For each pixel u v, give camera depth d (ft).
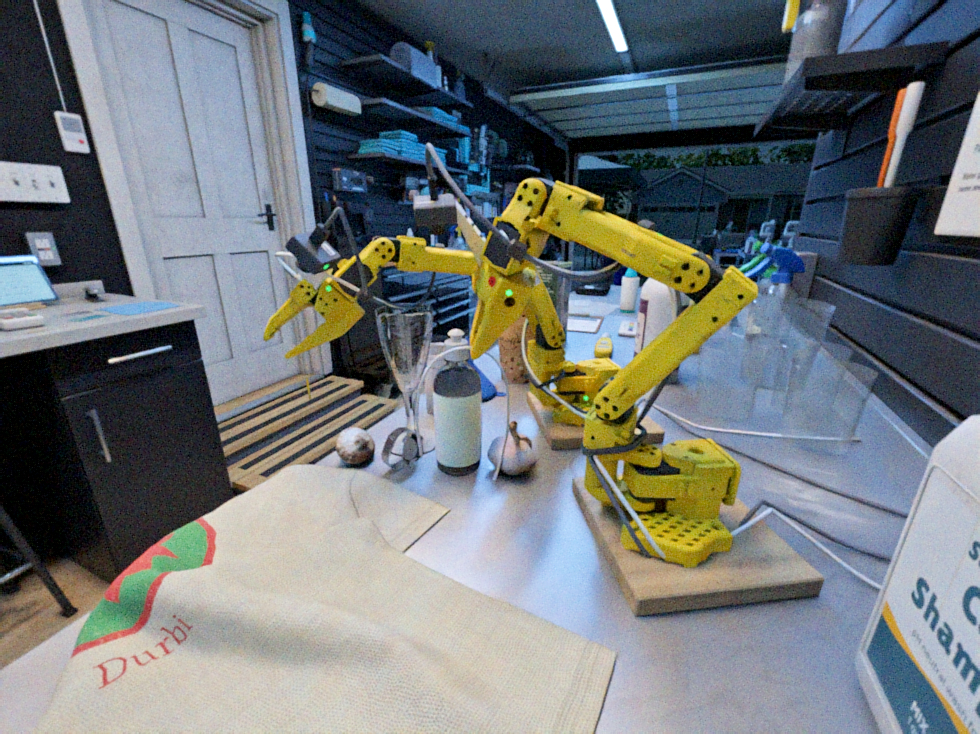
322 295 1.462
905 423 1.609
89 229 5.305
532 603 1.051
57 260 4.958
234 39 7.068
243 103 7.390
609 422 1.147
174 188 6.576
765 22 9.580
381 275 8.269
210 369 7.423
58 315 4.185
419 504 1.405
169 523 4.830
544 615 1.019
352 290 1.443
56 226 5.023
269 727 0.783
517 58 11.746
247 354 8.040
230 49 7.073
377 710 0.808
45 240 4.840
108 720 0.780
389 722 0.790
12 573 3.878
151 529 4.661
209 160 6.955
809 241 3.177
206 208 7.010
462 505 1.413
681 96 12.431
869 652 0.821
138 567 0.995
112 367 4.139
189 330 4.756
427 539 1.261
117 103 5.765
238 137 7.388
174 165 6.535
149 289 5.935
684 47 10.968
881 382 1.836
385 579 1.104
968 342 1.344
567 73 12.923
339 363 9.431
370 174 9.711
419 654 0.872
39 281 4.589
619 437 1.115
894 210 1.687
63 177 5.024
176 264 6.743
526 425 1.968
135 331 4.277
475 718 0.768
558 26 9.810
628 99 12.846
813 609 1.037
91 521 4.343
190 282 6.972
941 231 1.513
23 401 4.174
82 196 5.203
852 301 2.255
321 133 8.356
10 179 4.556
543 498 1.450
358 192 9.334
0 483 4.872
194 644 0.913
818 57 1.825
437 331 10.527
